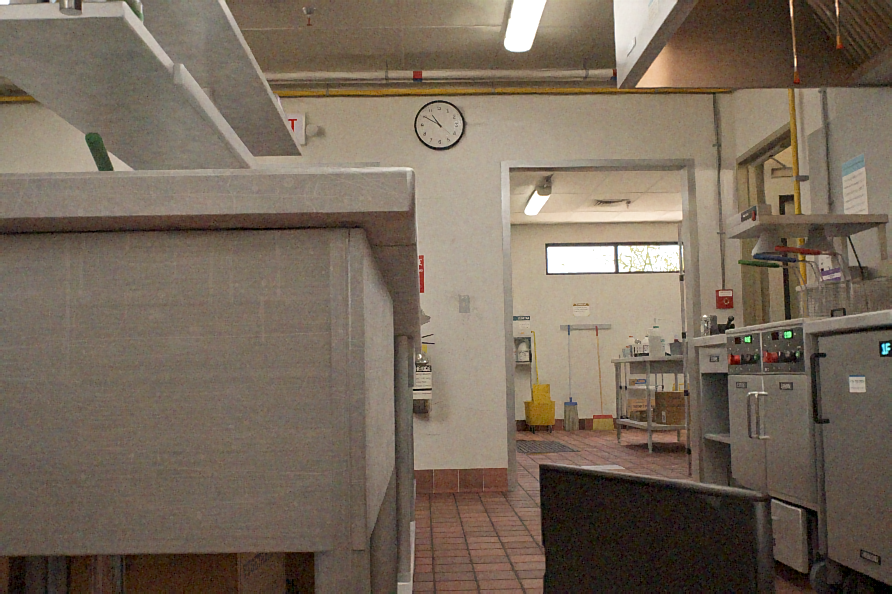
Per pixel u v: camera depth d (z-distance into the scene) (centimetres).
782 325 322.8
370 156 624.4
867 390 268.6
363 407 69.3
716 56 420.5
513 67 627.4
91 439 68.5
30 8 141.7
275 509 68.4
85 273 69.6
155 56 159.3
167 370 69.1
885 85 421.4
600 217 1237.9
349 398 69.4
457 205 623.0
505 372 613.9
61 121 621.1
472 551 399.1
